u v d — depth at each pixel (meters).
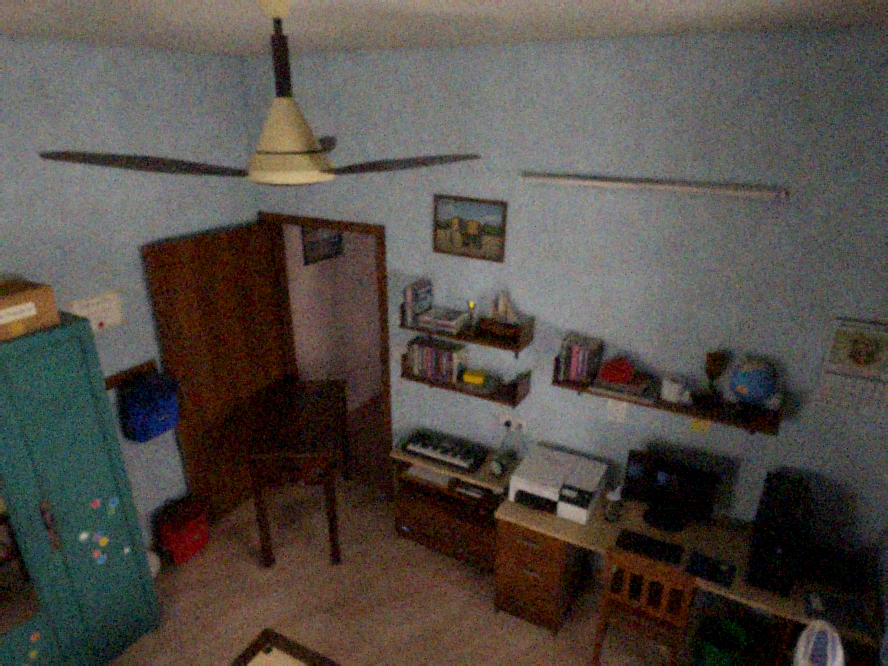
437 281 3.610
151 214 3.454
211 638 3.334
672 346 3.038
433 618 3.472
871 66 2.288
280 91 1.573
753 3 1.789
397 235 3.640
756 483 3.064
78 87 2.972
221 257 3.825
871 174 2.401
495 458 3.549
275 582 3.729
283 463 4.754
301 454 3.507
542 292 3.293
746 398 2.747
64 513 2.741
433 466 3.669
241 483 4.389
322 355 5.103
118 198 3.263
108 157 1.458
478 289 3.488
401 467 3.928
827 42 2.328
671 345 3.039
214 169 1.564
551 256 3.195
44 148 2.890
